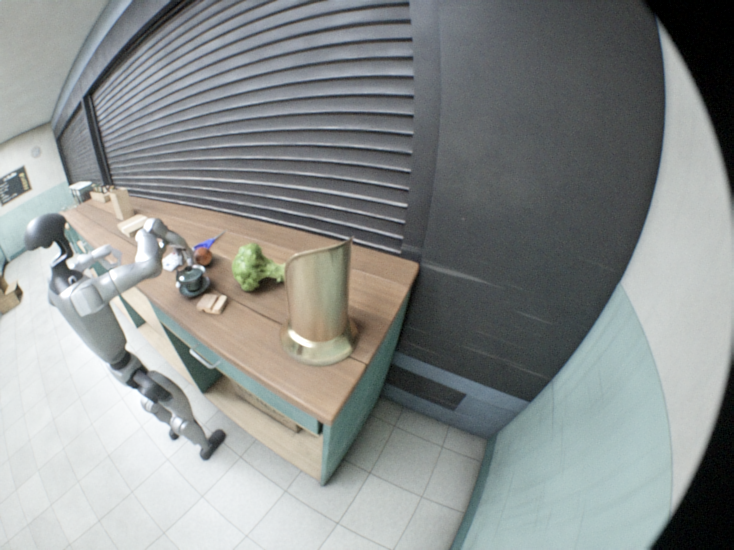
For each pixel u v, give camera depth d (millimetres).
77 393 1443
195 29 923
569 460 334
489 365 839
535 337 659
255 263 723
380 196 932
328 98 828
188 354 1213
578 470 273
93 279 537
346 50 680
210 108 1182
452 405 1069
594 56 165
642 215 247
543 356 657
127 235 1309
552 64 276
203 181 1543
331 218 1124
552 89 316
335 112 836
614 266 372
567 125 337
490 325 770
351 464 1085
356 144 871
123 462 1081
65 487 859
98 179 3064
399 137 764
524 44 297
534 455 530
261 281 840
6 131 2525
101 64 1399
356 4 549
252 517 895
